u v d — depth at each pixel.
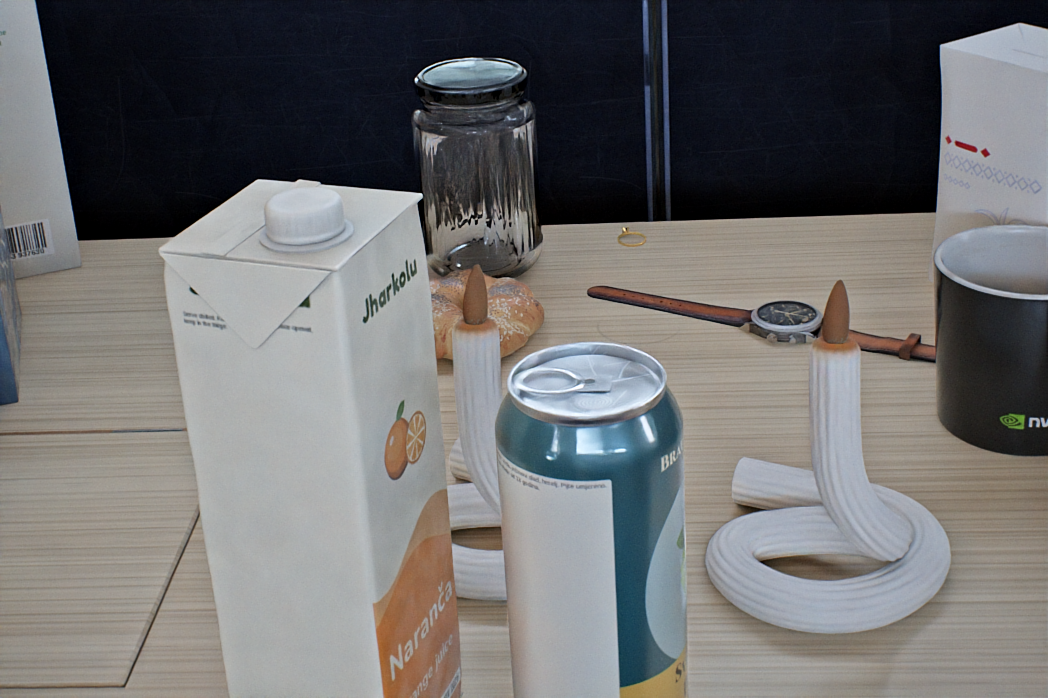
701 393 0.872
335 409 0.524
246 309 0.520
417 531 0.580
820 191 1.580
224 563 0.570
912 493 0.766
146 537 0.769
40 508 0.800
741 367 0.897
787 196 1.585
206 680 0.664
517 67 1.003
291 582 0.561
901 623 0.673
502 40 1.539
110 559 0.753
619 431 0.516
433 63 1.551
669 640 0.554
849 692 0.633
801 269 1.018
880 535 0.645
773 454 0.807
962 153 0.931
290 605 0.565
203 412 0.546
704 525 0.750
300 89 1.569
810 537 0.704
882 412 0.840
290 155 1.596
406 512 0.569
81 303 1.035
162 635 0.695
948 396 0.807
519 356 0.926
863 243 1.051
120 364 0.948
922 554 0.682
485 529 0.758
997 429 0.788
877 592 0.662
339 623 0.560
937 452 0.800
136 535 0.771
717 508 0.763
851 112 1.546
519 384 0.538
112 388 0.919
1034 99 0.877
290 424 0.532
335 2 1.534
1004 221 0.916
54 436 0.869
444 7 1.529
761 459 0.803
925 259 1.021
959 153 0.933
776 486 0.746
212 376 0.537
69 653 0.687
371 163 1.593
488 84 0.974
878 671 0.644
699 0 1.517
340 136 1.585
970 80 0.913
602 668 0.545
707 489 0.780
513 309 0.930
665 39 1.537
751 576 0.676
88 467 0.836
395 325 0.545
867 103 1.541
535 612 0.546
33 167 1.057
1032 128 0.882
